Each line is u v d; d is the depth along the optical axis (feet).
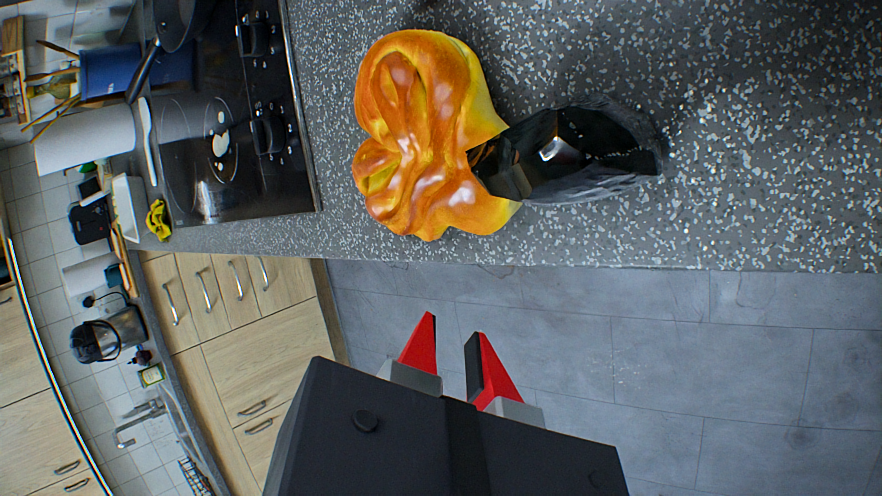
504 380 0.536
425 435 0.365
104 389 5.960
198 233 2.521
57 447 4.488
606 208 0.877
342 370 0.379
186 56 2.034
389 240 1.341
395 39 0.936
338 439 0.323
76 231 4.967
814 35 0.507
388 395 0.382
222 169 1.987
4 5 1.710
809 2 0.492
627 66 0.762
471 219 0.974
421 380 0.454
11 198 4.838
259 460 6.105
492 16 0.914
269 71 1.510
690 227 0.769
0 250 4.688
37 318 5.177
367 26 1.164
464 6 0.951
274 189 1.684
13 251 4.740
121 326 4.978
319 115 1.408
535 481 0.373
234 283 5.961
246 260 6.097
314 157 1.484
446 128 0.904
